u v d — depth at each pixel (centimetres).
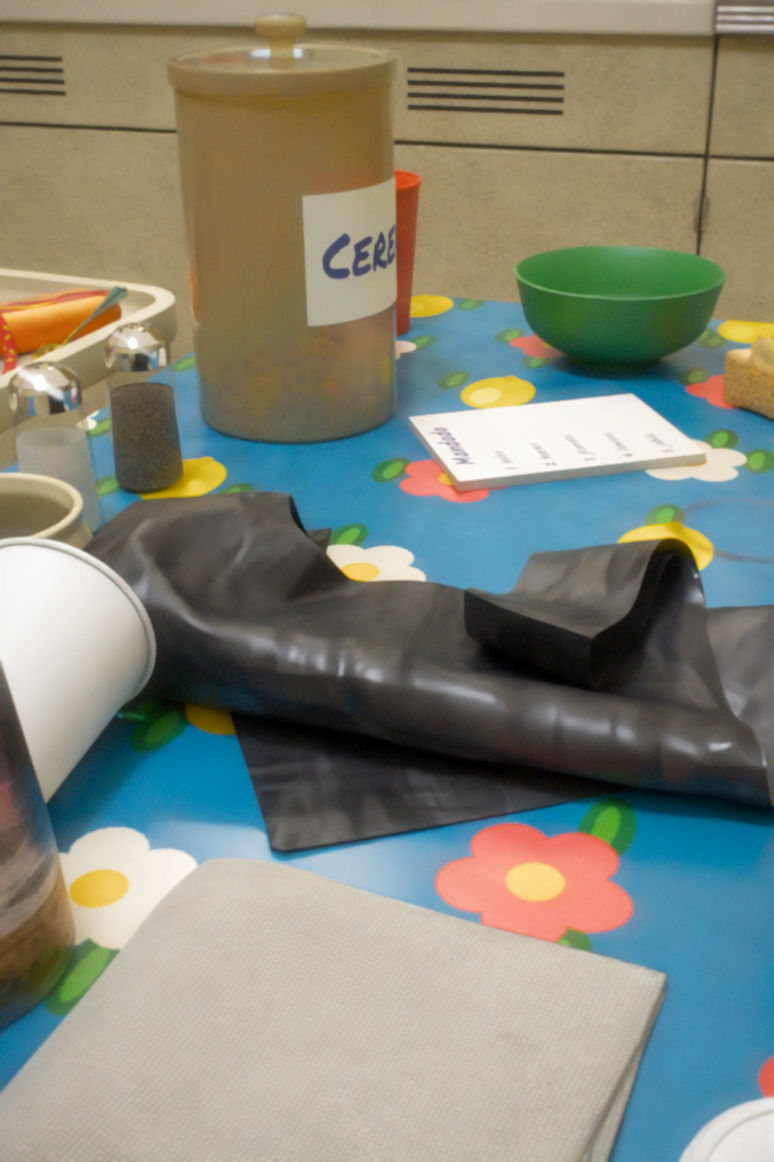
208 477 74.6
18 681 44.6
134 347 69.0
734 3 169.3
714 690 51.5
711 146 179.8
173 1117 34.9
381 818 46.9
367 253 75.6
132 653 49.5
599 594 53.9
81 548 55.0
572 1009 38.2
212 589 53.9
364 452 77.5
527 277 92.8
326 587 57.2
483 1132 34.6
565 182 188.2
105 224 215.7
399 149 194.2
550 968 39.8
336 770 49.3
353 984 39.2
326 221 73.3
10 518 59.5
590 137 184.5
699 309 86.0
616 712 47.4
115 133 208.4
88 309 96.1
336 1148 34.4
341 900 41.6
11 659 45.0
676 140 180.9
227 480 74.2
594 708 47.5
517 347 94.3
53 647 46.2
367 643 50.3
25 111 212.0
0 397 84.0
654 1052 37.7
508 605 51.2
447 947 40.4
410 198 92.6
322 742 50.9
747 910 42.8
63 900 40.8
